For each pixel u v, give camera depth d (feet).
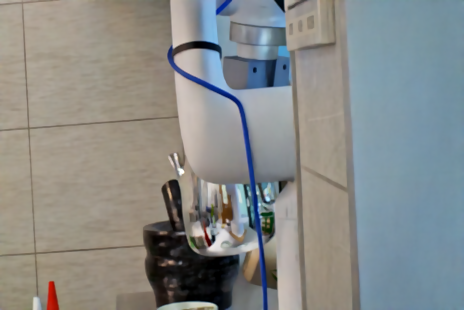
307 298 2.595
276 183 6.162
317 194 2.375
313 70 2.348
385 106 1.950
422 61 1.947
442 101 1.947
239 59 4.374
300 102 2.563
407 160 1.950
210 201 4.486
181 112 3.518
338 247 2.142
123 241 6.663
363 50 1.950
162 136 6.650
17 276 6.683
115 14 6.652
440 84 1.947
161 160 6.652
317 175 2.363
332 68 2.115
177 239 5.414
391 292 1.952
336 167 2.124
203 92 3.444
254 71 4.363
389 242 1.952
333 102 2.123
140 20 6.648
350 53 1.951
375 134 1.951
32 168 6.675
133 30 6.650
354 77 1.951
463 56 1.945
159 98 6.649
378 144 1.951
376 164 1.951
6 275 6.685
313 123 2.384
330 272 2.249
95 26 6.656
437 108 1.947
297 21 2.332
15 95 6.674
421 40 1.947
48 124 6.669
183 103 3.498
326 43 2.065
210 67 3.467
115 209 6.662
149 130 6.652
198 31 3.473
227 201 4.463
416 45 1.947
